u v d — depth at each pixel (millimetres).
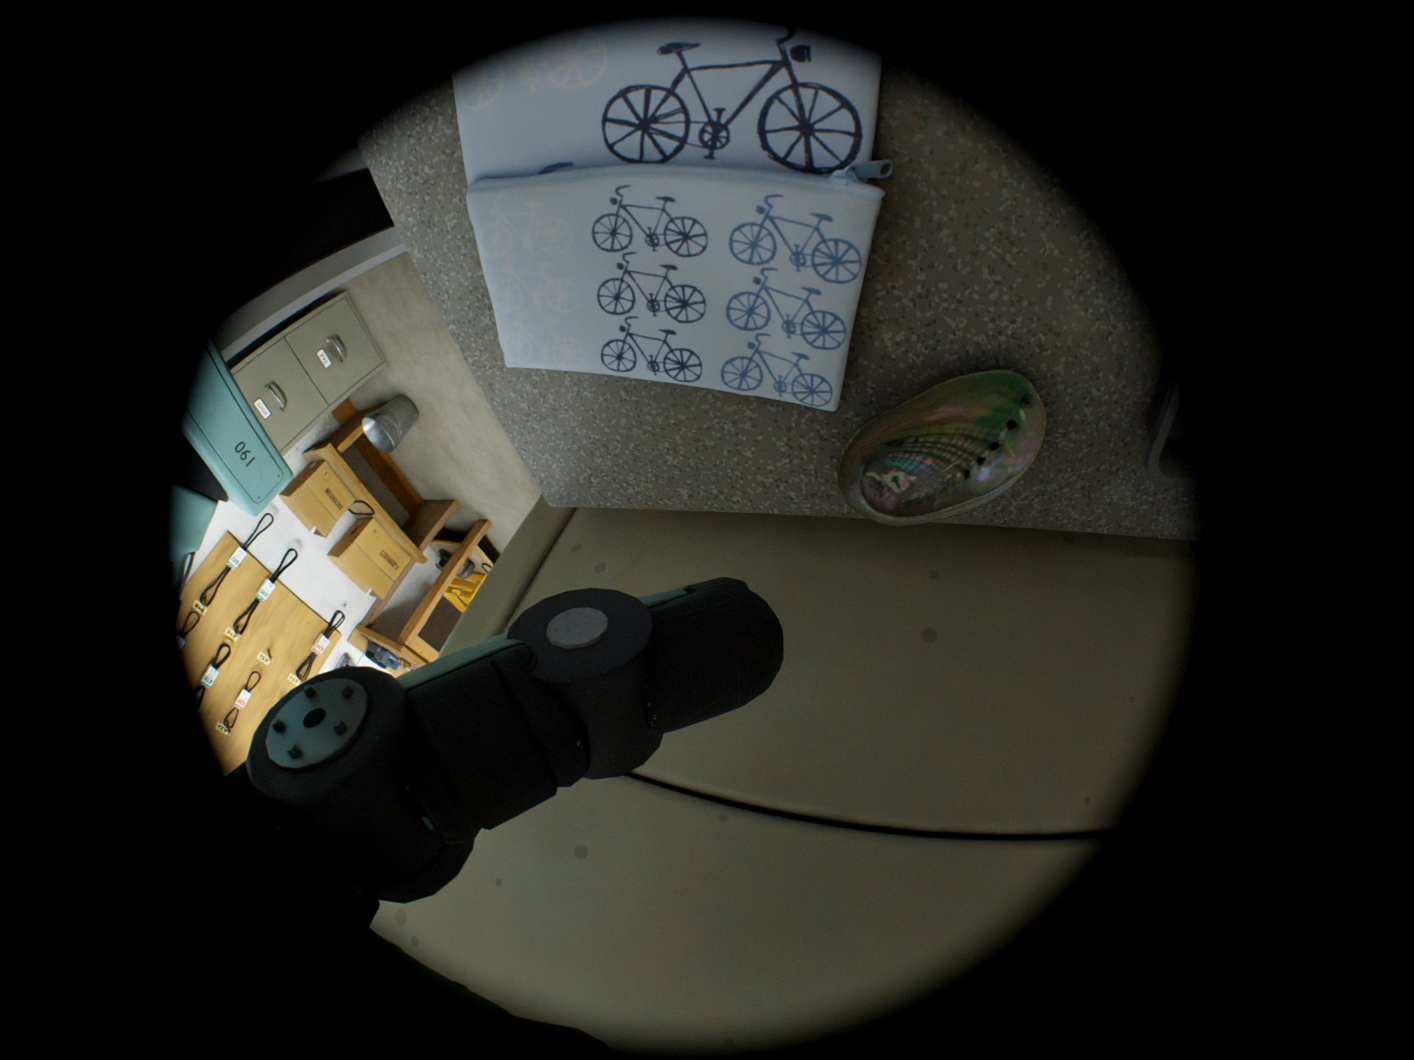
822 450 221
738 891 154
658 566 308
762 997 115
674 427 241
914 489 210
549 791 53
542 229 151
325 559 1775
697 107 106
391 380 1614
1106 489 165
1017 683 179
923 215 118
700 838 176
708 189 123
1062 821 125
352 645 1909
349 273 570
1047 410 153
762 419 218
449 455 1922
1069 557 214
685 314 170
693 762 205
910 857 143
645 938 145
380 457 2065
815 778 183
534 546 363
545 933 151
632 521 349
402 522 2248
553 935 150
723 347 176
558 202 139
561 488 317
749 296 156
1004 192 97
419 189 153
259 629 1393
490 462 1860
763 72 89
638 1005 121
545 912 160
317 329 1176
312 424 1239
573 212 143
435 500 2311
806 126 102
